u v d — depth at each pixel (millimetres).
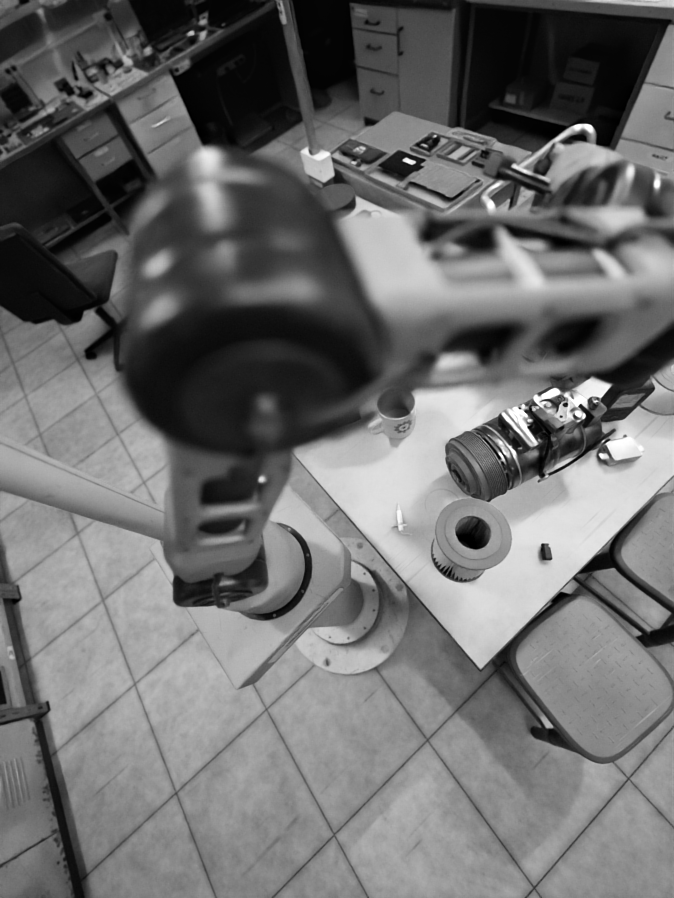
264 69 3246
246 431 152
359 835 1111
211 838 1181
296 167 2938
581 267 168
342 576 595
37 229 3066
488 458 626
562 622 877
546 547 671
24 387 2409
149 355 109
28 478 392
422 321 139
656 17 1471
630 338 180
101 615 1595
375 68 2555
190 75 2972
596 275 169
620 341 181
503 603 663
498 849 1039
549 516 712
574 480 732
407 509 775
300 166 2932
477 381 185
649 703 782
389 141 1344
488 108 2474
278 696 1319
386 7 2227
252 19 2596
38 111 2573
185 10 2658
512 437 624
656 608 1207
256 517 274
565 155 327
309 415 133
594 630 858
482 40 2187
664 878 954
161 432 143
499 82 2464
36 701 1489
